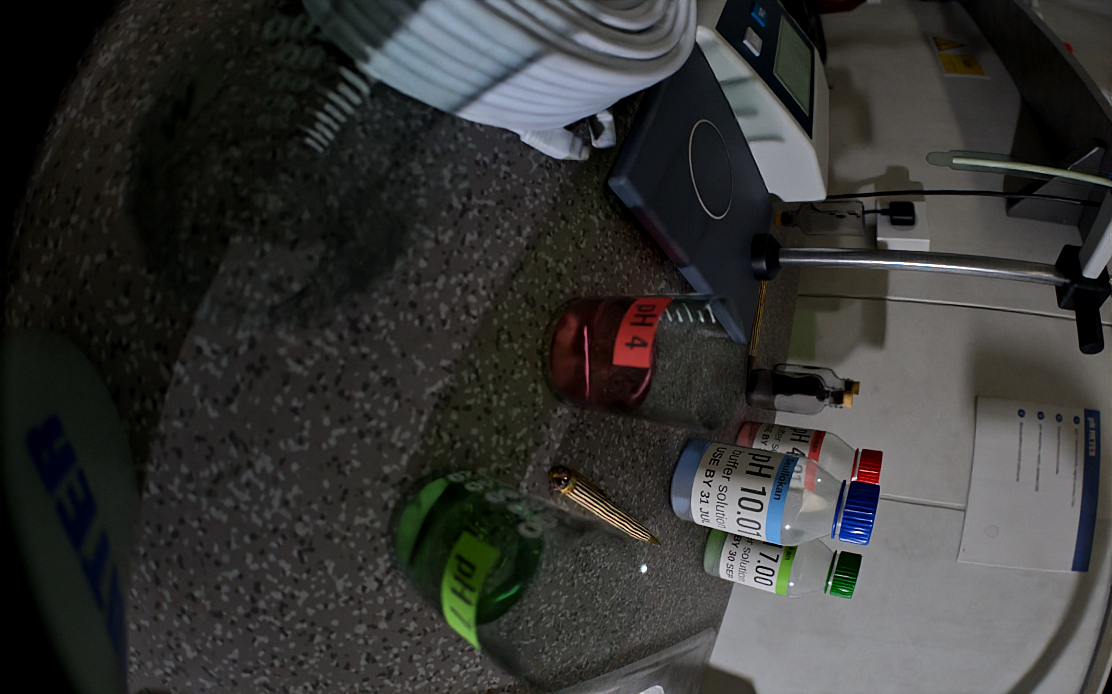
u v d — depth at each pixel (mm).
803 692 394
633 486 240
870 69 704
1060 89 318
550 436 178
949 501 404
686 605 334
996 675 286
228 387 68
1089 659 216
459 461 138
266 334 77
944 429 436
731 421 368
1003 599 323
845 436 498
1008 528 350
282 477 83
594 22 90
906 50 677
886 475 455
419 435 124
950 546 384
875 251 274
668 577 295
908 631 369
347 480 101
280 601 77
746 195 298
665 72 119
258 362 76
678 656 327
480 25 67
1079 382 350
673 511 289
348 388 101
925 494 422
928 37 655
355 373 103
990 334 439
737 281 294
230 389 69
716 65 230
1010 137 490
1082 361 353
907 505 429
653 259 233
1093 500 294
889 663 363
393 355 113
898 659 360
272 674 67
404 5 56
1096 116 243
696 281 247
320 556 91
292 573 82
